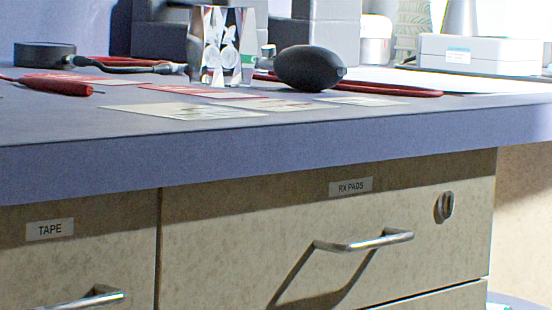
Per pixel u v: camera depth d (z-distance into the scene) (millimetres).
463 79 1599
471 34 1764
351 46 1727
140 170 956
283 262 1124
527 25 1884
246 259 1087
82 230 949
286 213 1119
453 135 1259
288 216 1121
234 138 1028
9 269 904
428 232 1284
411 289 1274
